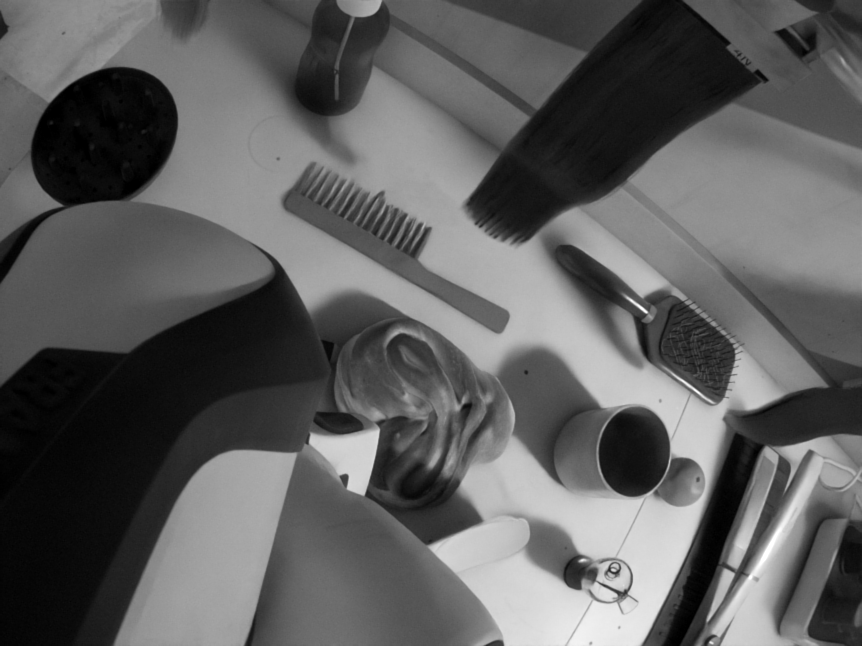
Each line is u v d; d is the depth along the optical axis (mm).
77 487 62
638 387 594
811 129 369
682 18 217
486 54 510
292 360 132
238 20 551
